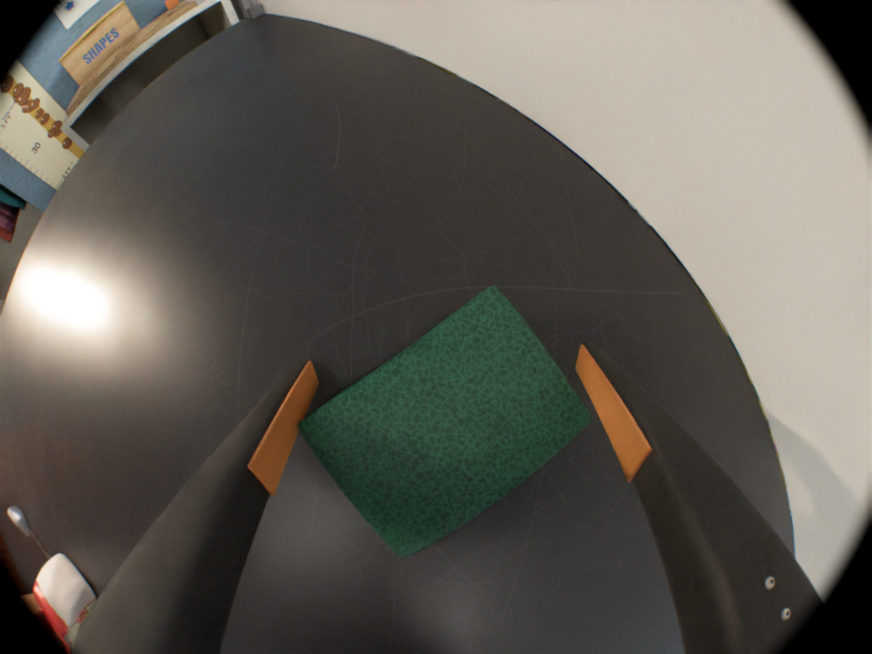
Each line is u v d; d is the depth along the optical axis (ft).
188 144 0.472
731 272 0.312
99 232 0.432
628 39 0.203
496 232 0.411
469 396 0.288
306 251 0.404
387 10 0.425
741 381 0.359
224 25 0.943
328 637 0.276
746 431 0.337
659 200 0.369
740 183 0.216
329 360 0.372
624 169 0.388
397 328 0.381
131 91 1.156
